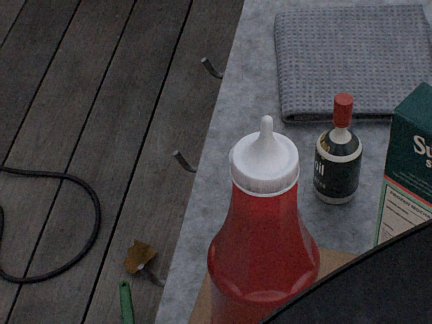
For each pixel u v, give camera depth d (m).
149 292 1.775
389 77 0.860
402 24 0.911
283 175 0.536
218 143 0.823
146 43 2.271
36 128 2.084
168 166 1.994
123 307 1.684
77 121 2.095
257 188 0.541
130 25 2.320
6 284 1.795
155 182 1.964
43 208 1.924
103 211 1.914
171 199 1.932
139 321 1.731
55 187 1.963
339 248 0.741
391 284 0.328
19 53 2.262
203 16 2.336
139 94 2.148
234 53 0.904
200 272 0.730
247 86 0.872
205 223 0.763
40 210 1.921
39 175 1.978
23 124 2.094
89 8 2.373
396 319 0.324
